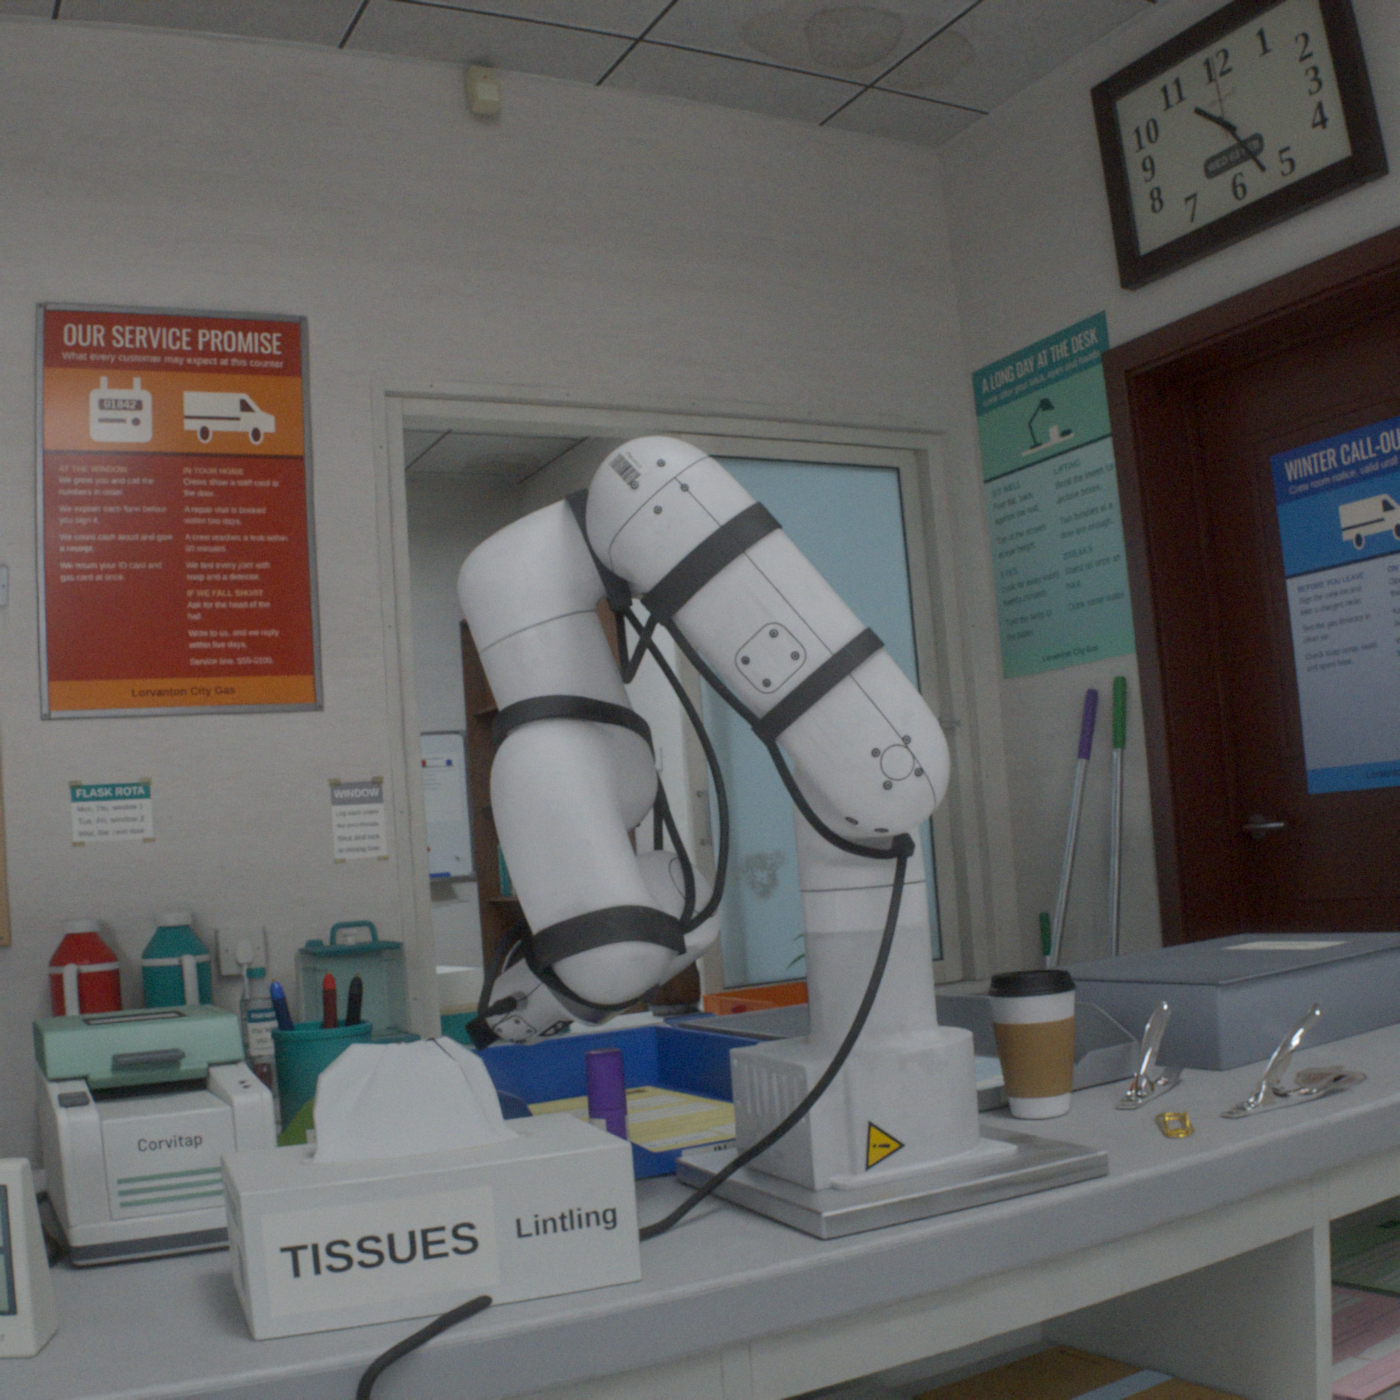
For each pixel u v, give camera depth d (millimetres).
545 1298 741
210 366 2833
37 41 2723
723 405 3370
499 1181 738
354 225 3008
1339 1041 1275
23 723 2623
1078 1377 1132
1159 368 3158
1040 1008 1082
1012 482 3575
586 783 870
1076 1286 896
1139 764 3248
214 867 2762
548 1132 808
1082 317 3335
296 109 2969
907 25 3103
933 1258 817
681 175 3389
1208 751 3198
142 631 2730
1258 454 3123
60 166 2731
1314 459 2983
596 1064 943
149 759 2725
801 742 832
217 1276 809
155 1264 838
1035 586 3520
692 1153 1020
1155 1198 898
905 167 3705
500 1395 695
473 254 3127
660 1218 894
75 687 2663
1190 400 3270
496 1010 909
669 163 3377
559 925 867
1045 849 3533
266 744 2831
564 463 6552
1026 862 3595
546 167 3228
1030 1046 1084
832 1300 785
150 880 2704
